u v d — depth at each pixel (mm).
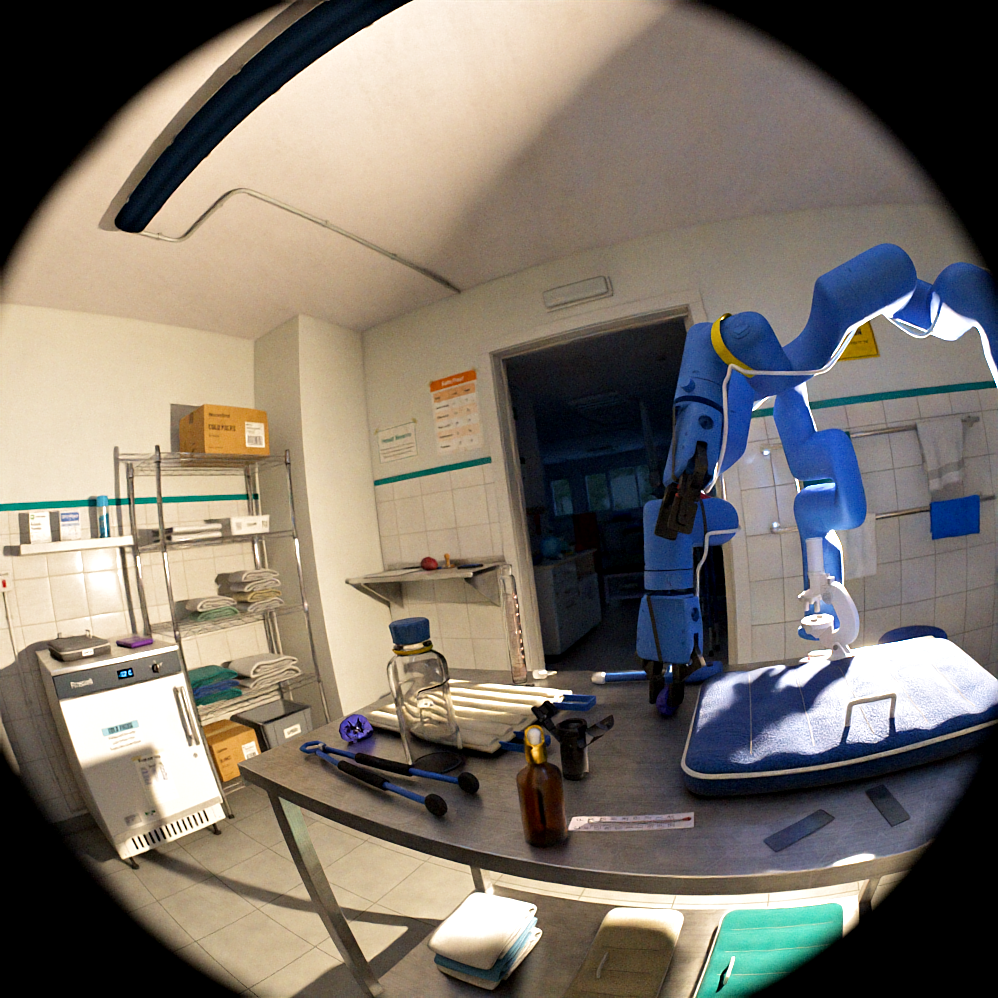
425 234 1947
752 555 1956
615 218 1938
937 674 424
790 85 894
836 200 1547
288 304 2350
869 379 1647
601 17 759
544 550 4370
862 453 1687
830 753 376
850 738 379
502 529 2522
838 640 660
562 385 5039
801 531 882
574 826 440
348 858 1476
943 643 488
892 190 1316
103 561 1750
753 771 411
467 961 676
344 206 1612
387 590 2754
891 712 378
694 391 610
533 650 2517
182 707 1507
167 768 1365
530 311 2410
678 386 640
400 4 632
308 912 1114
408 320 2775
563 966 719
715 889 304
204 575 2274
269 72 747
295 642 2588
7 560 1269
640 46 867
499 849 416
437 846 444
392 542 2872
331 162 1321
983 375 1308
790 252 1761
